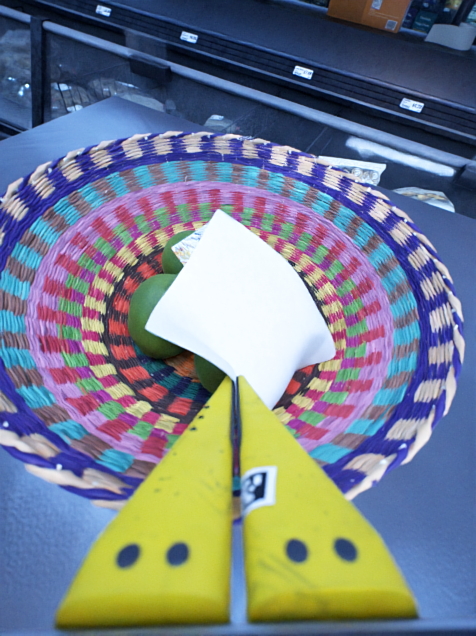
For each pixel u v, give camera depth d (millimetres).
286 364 189
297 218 286
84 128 454
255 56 1151
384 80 1055
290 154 266
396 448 120
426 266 200
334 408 182
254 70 1148
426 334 177
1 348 143
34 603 151
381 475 111
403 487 206
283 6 1142
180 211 287
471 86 989
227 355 177
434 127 1022
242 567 170
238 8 1143
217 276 201
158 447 152
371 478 108
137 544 53
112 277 249
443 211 441
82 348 197
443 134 1026
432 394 141
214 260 202
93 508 177
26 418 119
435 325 175
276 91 1245
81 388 170
